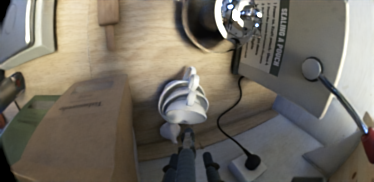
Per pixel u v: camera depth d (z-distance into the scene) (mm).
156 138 347
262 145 382
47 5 67
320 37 120
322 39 117
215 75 343
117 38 201
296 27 159
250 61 284
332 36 98
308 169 239
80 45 167
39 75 123
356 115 57
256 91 472
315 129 388
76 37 155
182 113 276
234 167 274
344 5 55
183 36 260
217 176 133
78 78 187
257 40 253
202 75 324
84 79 196
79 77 188
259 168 257
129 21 198
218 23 161
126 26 200
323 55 122
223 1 146
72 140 70
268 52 232
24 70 86
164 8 216
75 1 122
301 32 152
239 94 427
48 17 82
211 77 340
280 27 191
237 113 472
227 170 291
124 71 234
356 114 58
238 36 176
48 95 149
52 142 56
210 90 358
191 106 209
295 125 491
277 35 202
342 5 59
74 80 183
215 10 149
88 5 142
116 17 161
